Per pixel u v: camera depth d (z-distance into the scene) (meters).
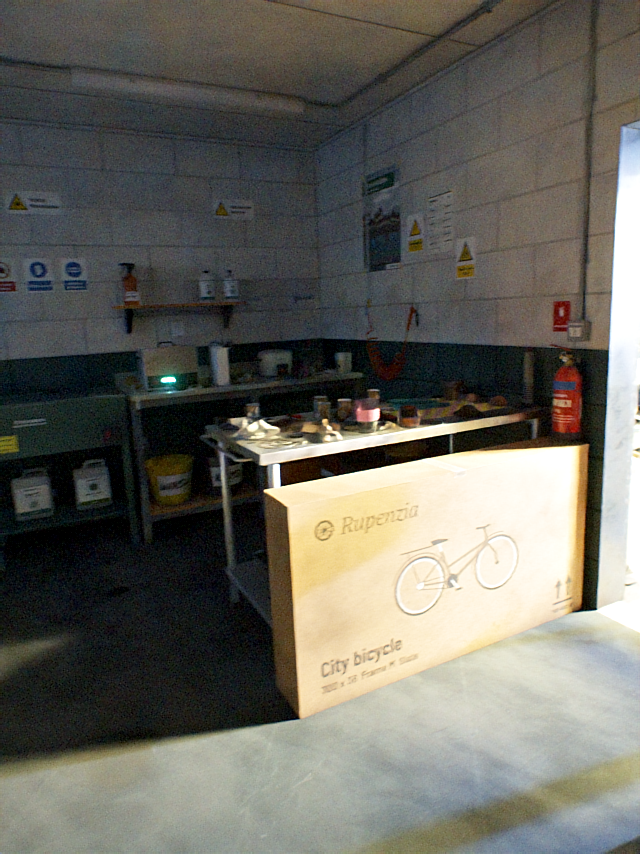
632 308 2.299
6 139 3.314
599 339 2.314
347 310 4.048
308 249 4.279
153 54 2.593
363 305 3.855
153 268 3.792
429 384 3.328
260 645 2.342
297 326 4.330
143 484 3.390
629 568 2.835
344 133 3.796
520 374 2.706
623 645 2.231
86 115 3.317
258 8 2.244
